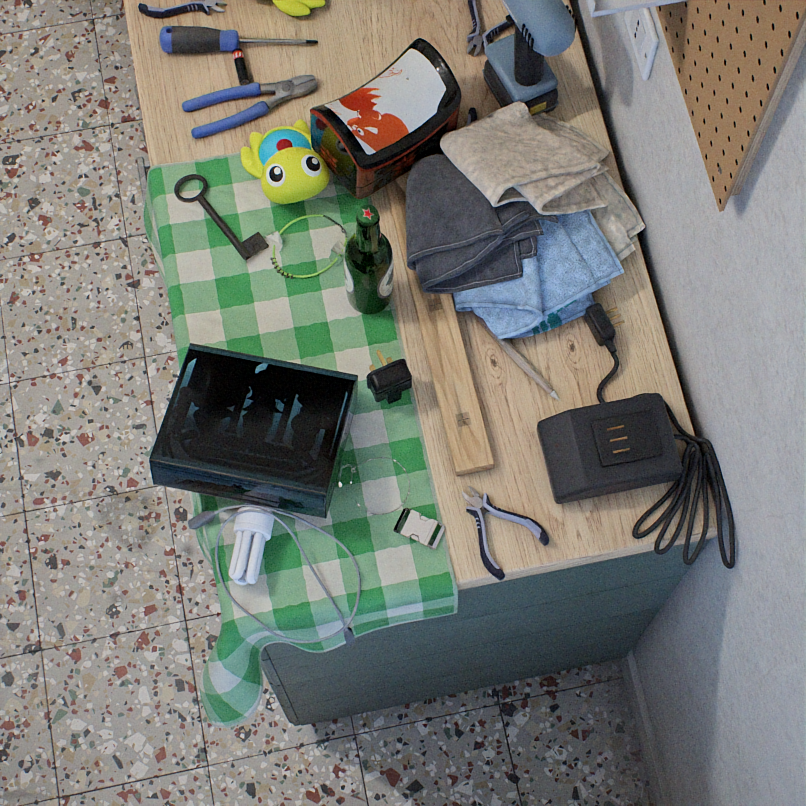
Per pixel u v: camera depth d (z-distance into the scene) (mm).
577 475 1669
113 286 2757
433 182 1778
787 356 1402
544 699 2498
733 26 1311
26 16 2964
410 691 2309
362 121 1754
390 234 1821
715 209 1538
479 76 1902
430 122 1780
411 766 2456
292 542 1680
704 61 1411
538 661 2300
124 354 2709
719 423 1675
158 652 2517
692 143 1574
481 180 1738
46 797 2430
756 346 1489
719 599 1823
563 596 1879
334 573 1668
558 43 1678
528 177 1731
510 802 2438
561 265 1750
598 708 2493
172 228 1815
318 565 1671
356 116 1756
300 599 1655
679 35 1474
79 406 2672
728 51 1337
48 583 2556
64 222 2802
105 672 2504
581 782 2450
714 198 1534
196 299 1784
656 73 1659
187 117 1875
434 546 1677
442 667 2171
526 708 2492
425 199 1770
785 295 1375
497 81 1853
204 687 1752
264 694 2495
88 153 2855
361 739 2470
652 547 1708
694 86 1457
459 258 1748
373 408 1739
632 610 2068
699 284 1649
